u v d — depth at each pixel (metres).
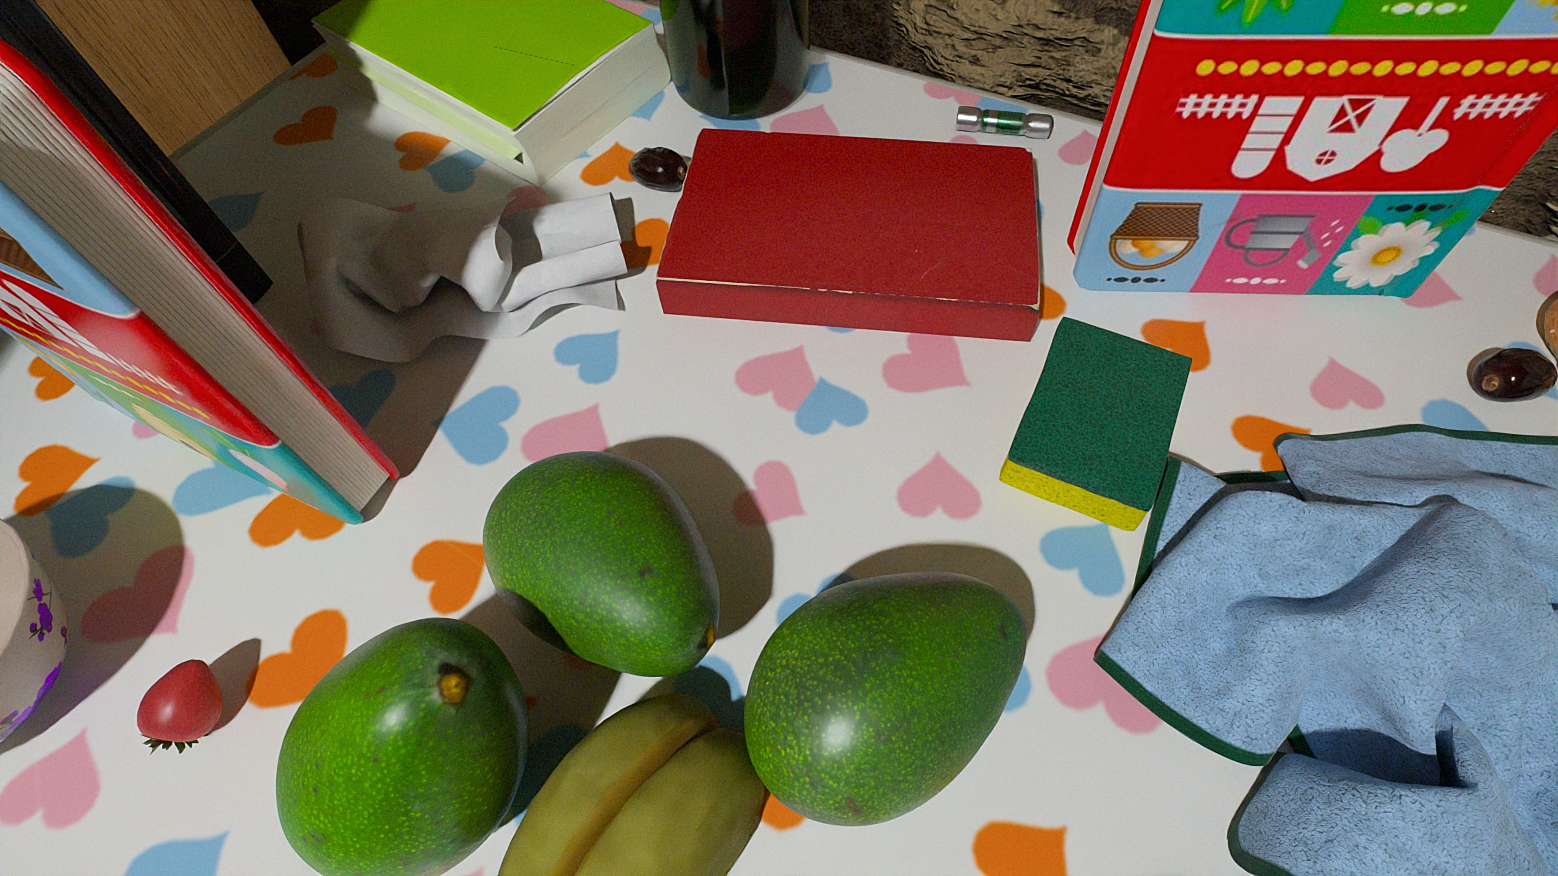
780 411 0.361
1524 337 0.376
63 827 0.273
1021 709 0.288
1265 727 0.267
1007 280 0.367
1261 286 0.384
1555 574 0.307
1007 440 0.350
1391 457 0.329
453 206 0.440
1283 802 0.249
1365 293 0.387
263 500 0.342
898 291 0.364
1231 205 0.344
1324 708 0.281
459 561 0.324
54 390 0.376
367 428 0.361
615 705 0.292
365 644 0.229
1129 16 0.588
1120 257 0.373
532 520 0.258
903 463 0.345
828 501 0.336
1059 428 0.325
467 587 0.318
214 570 0.324
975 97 0.484
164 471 0.351
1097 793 0.273
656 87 0.489
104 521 0.338
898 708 0.226
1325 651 0.263
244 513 0.338
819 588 0.315
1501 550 0.249
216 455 0.327
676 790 0.233
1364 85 0.295
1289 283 0.381
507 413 0.364
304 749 0.213
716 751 0.248
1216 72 0.294
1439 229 0.354
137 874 0.265
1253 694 0.269
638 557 0.250
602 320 0.393
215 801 0.277
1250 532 0.281
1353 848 0.226
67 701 0.297
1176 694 0.284
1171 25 0.281
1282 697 0.266
